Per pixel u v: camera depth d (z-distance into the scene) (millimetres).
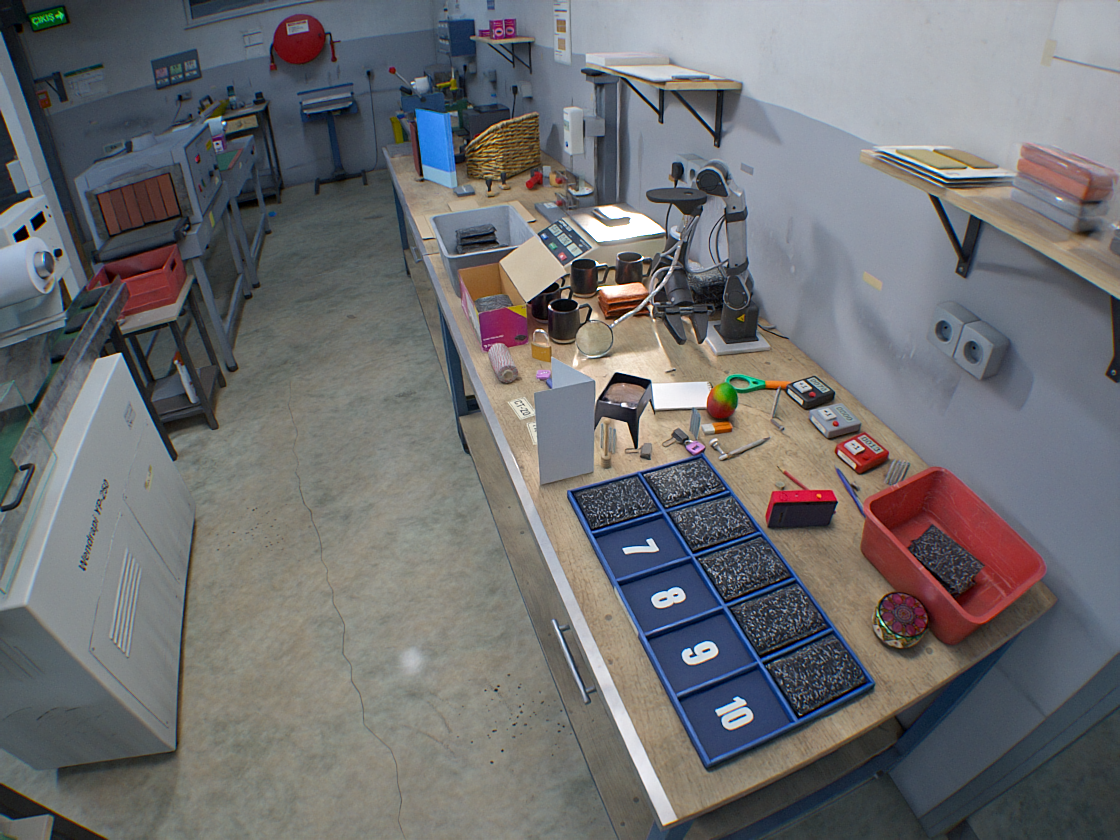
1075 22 592
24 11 3813
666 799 677
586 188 2467
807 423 1250
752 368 1416
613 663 840
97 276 2316
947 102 861
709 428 1229
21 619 977
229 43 4779
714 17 1416
